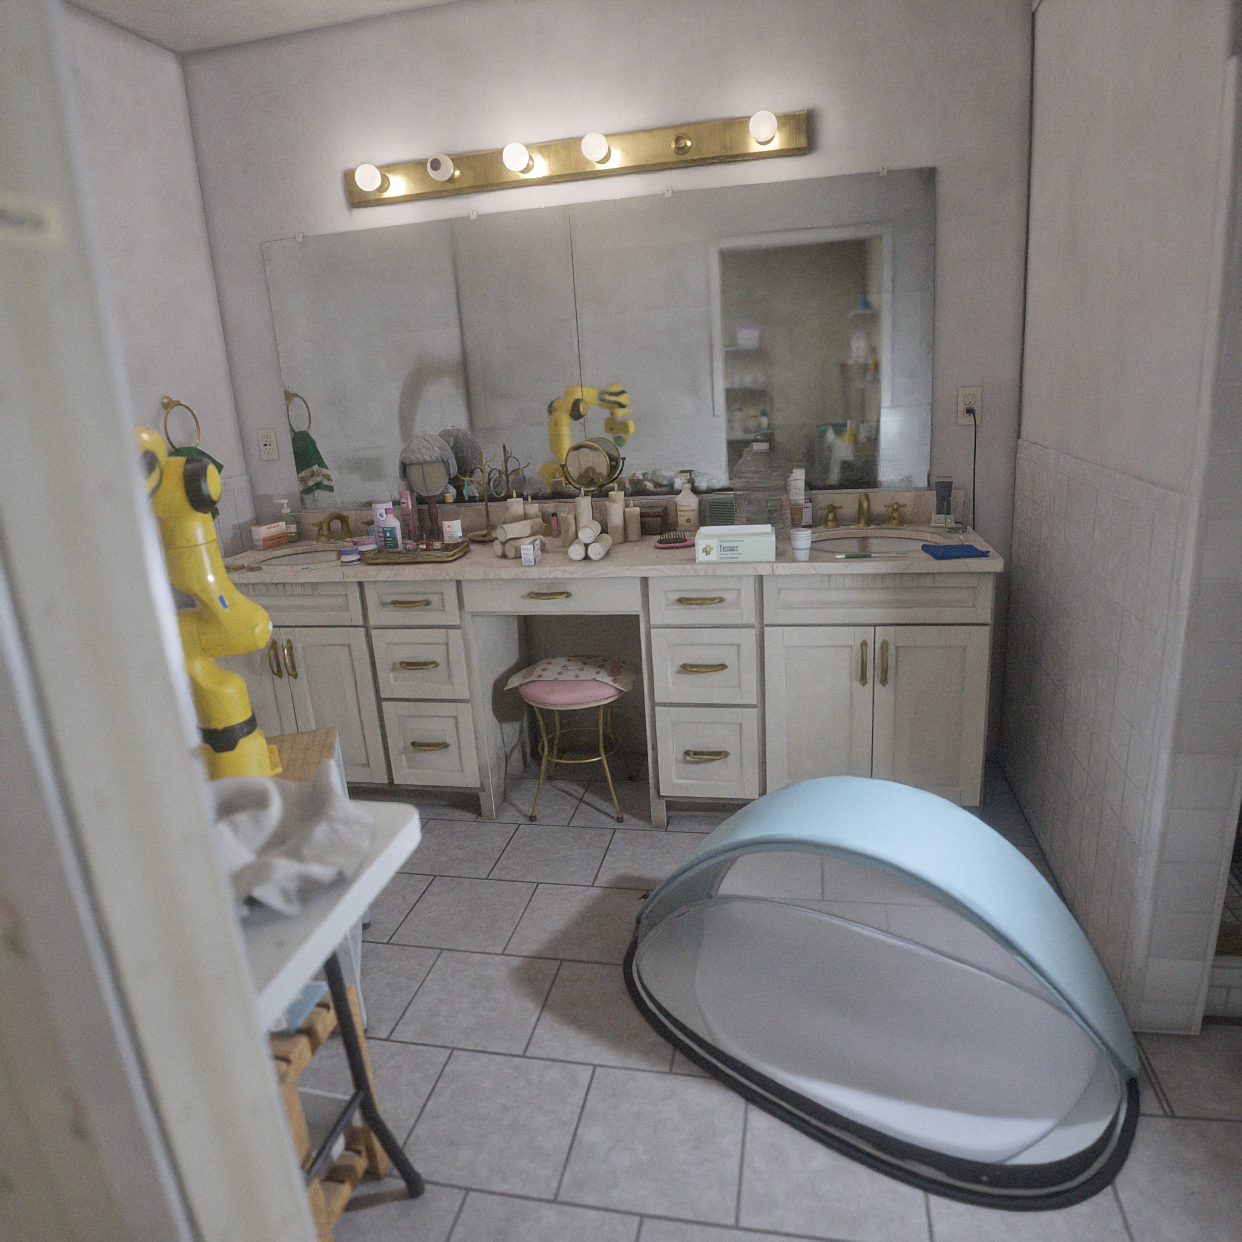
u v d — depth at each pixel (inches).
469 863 97.36
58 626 20.08
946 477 100.68
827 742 94.31
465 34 101.82
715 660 94.35
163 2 93.91
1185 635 56.92
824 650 91.71
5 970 22.77
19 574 19.03
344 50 105.21
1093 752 75.21
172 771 23.84
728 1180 56.22
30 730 19.45
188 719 24.73
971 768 91.66
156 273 106.39
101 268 21.48
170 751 23.77
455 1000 75.32
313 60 106.32
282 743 78.40
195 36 103.87
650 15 97.16
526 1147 59.83
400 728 105.58
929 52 92.44
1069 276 81.35
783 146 97.07
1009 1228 51.21
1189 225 55.29
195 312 113.67
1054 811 87.28
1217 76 50.37
